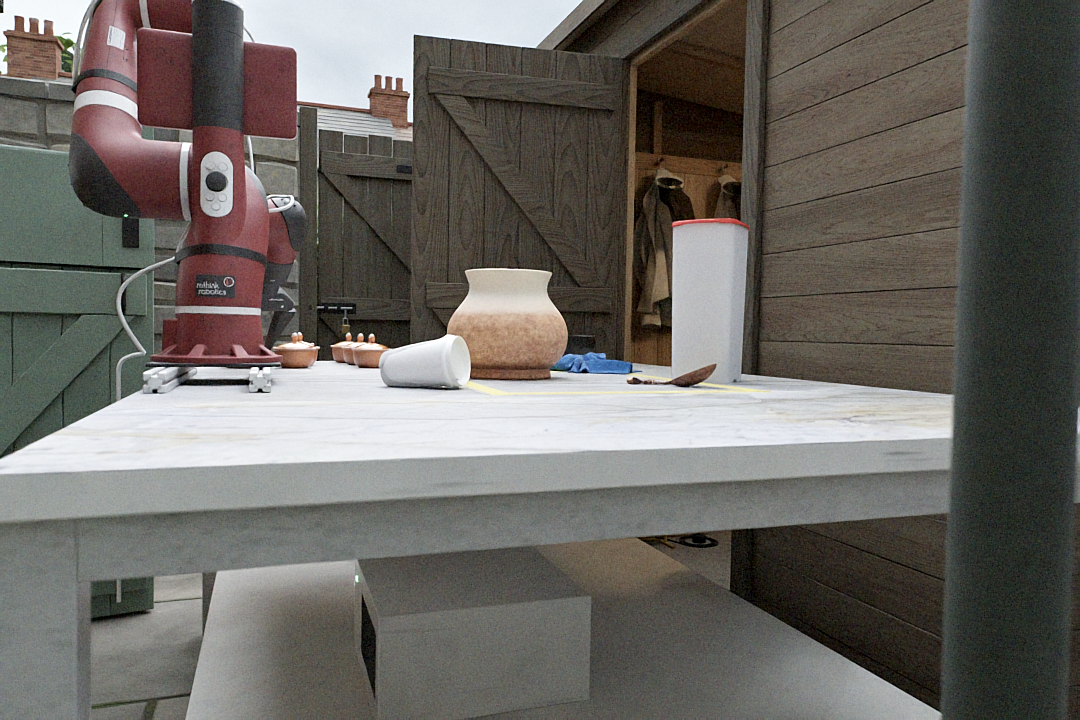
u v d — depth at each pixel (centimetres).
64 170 211.4
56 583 51.3
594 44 314.4
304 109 339.9
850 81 179.6
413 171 265.6
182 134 316.6
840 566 182.1
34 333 211.2
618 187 284.3
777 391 134.2
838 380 182.7
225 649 148.7
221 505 53.6
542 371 155.9
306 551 56.6
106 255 217.2
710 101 390.8
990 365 28.6
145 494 51.9
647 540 316.6
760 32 207.9
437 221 268.4
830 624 185.1
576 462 62.4
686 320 156.6
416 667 120.4
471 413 89.7
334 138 349.7
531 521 62.4
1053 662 28.3
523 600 126.9
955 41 152.9
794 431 78.3
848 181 180.1
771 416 92.4
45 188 209.3
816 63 190.4
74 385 216.4
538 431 74.6
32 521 50.7
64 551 51.4
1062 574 28.3
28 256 208.1
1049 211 27.5
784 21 202.0
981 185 28.9
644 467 64.5
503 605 124.8
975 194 29.2
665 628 162.9
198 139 128.0
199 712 124.5
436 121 266.7
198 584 255.2
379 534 58.3
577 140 279.6
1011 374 28.1
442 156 267.8
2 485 49.2
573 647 129.3
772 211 206.2
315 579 190.6
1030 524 28.1
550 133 277.0
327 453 59.3
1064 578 28.4
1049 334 27.7
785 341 207.2
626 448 64.6
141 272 129.4
